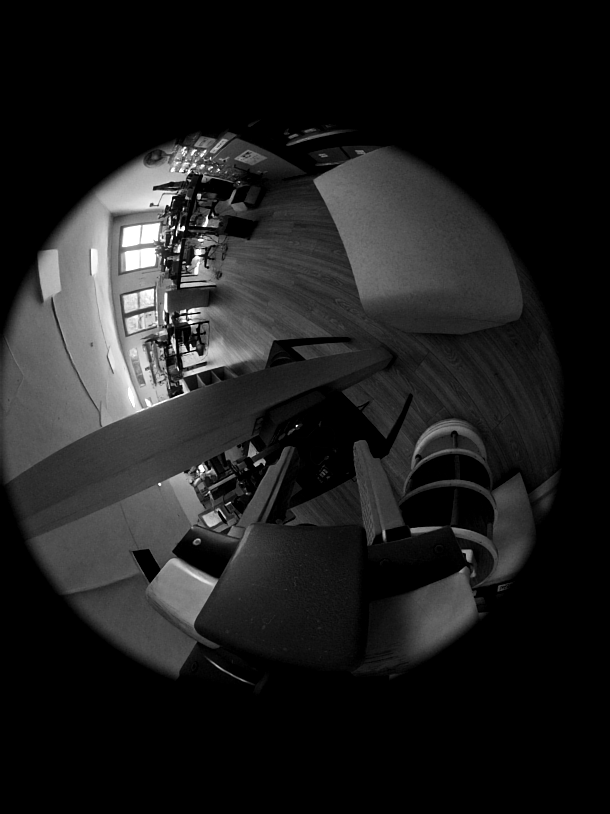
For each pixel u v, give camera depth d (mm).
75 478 104
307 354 1533
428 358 755
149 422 220
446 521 359
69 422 812
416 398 909
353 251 234
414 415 953
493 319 103
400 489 1170
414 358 835
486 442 501
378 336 979
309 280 1174
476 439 480
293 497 1130
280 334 1694
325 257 959
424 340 734
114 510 1147
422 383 844
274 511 84
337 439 660
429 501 432
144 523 1792
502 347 292
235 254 1679
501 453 388
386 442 531
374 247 197
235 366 2686
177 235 1277
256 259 1472
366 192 108
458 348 562
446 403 733
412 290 194
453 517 250
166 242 1686
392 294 230
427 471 604
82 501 108
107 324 2518
